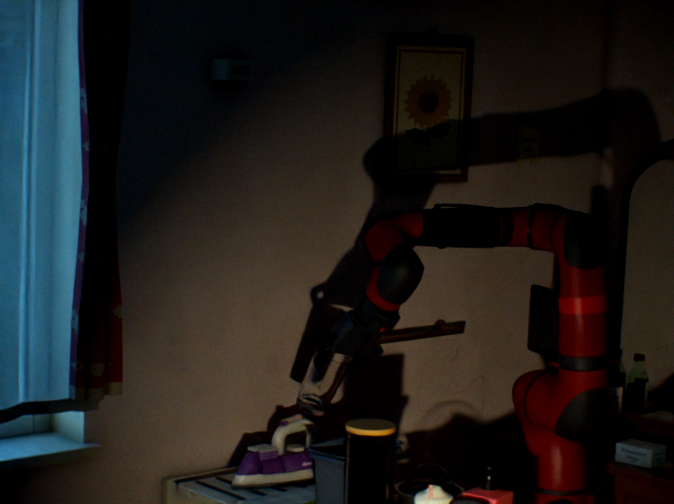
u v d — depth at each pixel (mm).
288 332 3946
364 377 4143
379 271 3367
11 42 3240
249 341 3865
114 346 3476
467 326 4383
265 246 3861
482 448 4492
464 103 4243
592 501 3757
